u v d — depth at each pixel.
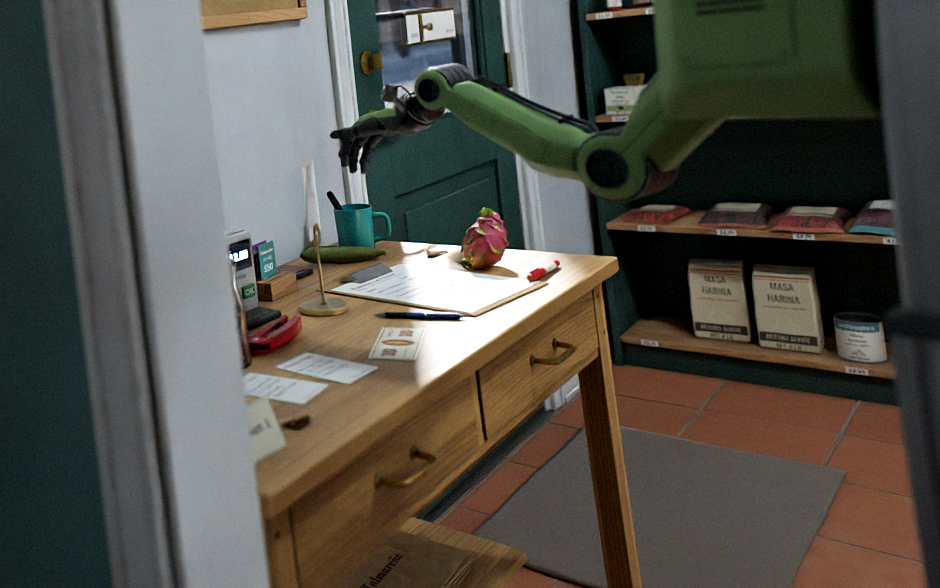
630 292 3.448
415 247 2.087
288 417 1.260
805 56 0.894
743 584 2.121
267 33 2.099
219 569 0.943
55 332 0.996
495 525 2.408
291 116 2.150
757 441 2.751
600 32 3.377
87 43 0.892
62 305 0.983
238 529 0.967
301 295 1.813
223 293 0.970
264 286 1.803
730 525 2.345
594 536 2.338
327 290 1.813
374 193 2.396
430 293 1.719
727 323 3.215
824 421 2.841
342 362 1.433
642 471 2.621
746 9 0.923
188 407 0.923
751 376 3.126
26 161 0.995
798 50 0.897
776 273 3.098
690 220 3.251
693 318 3.271
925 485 0.841
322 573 1.167
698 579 2.152
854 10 0.873
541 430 2.919
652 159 1.250
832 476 2.523
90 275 0.931
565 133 1.346
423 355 1.433
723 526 2.342
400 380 1.346
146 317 0.901
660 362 3.290
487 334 1.496
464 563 1.927
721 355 3.171
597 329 1.837
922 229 0.826
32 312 1.018
